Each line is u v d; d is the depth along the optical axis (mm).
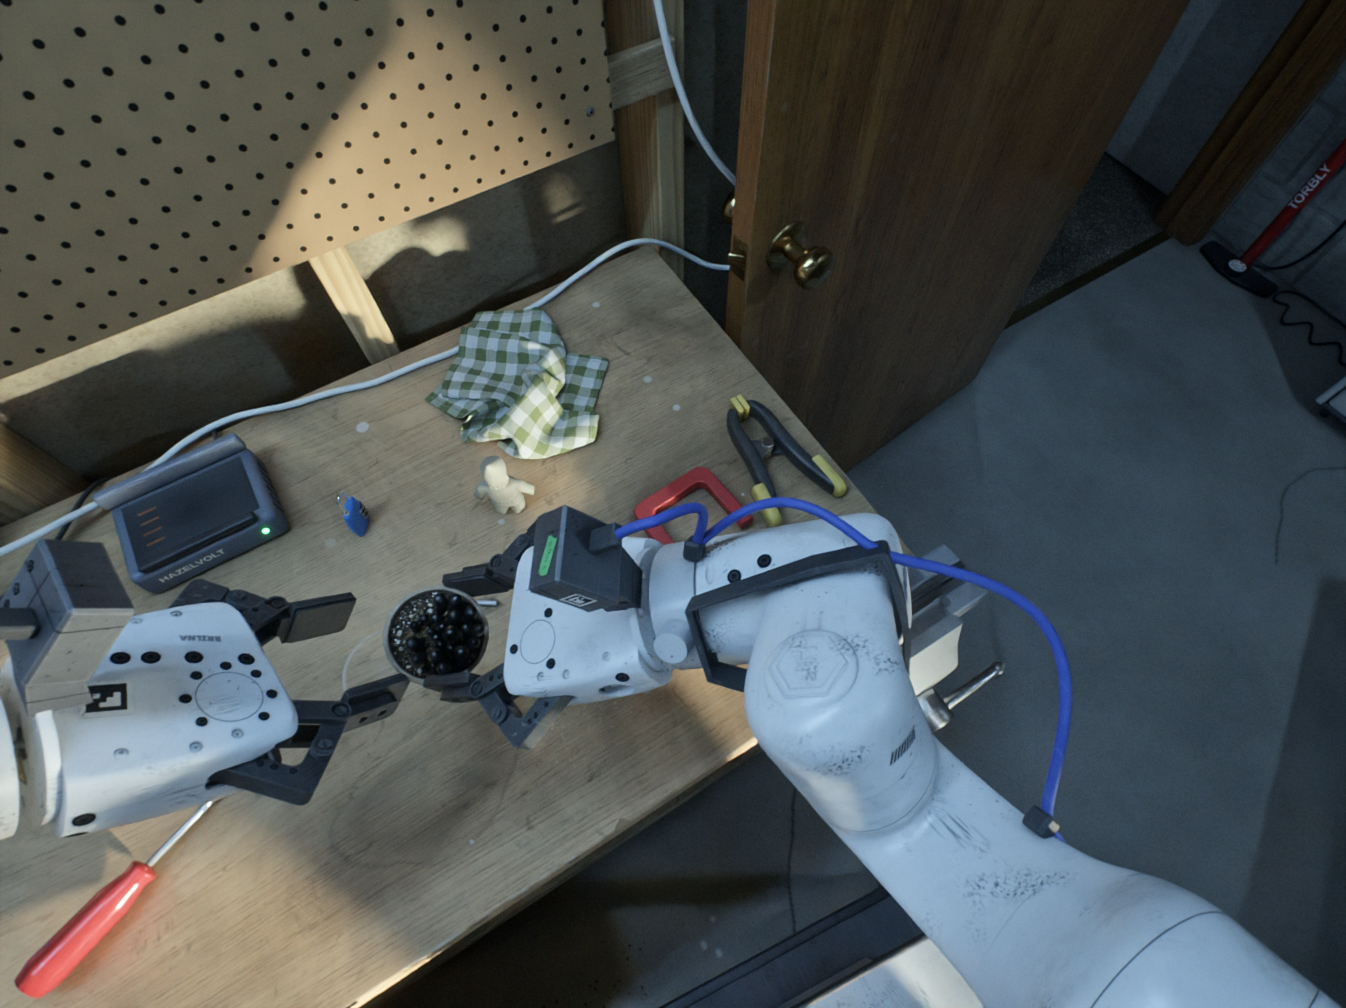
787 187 792
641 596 404
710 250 1180
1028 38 882
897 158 891
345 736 641
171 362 826
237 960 561
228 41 512
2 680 330
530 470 770
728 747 634
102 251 571
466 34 593
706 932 1326
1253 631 1590
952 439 1834
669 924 1333
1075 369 1938
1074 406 1880
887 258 1071
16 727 322
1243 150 1906
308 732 401
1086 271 2107
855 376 1339
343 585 709
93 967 560
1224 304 2044
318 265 716
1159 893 241
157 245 590
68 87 484
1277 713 1506
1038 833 326
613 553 369
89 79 487
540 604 441
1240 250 2145
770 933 1325
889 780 313
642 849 1392
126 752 318
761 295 921
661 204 900
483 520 742
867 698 289
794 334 1058
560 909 1345
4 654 678
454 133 651
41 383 765
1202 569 1661
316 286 850
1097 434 1839
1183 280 2089
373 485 763
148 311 627
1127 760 1463
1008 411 1874
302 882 586
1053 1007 228
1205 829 1402
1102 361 1950
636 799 614
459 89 624
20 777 325
